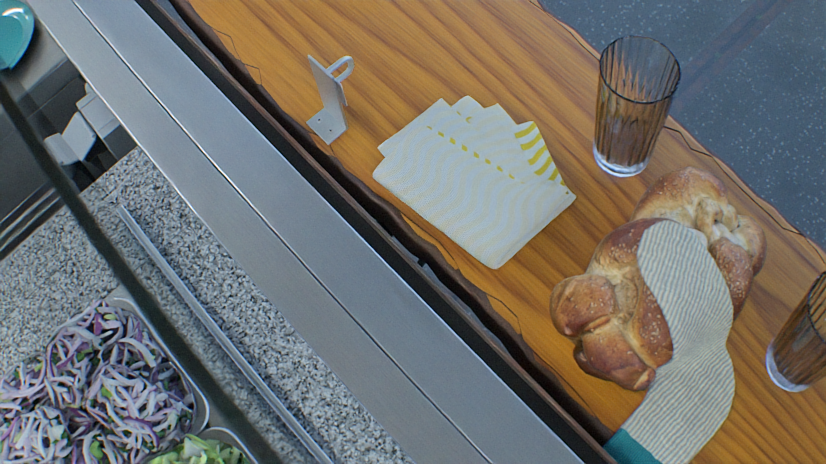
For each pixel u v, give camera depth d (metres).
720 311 0.690
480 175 0.808
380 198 0.828
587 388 0.731
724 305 0.690
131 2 0.946
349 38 0.913
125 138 0.951
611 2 2.052
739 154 1.844
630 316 0.709
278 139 0.858
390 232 0.862
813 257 0.758
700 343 0.704
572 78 0.865
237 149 0.844
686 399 0.713
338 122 0.865
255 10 0.944
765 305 0.744
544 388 0.751
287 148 0.852
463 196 0.796
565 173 0.821
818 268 0.753
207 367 0.306
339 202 0.821
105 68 0.910
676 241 0.699
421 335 0.746
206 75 0.902
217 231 0.810
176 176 0.840
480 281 0.783
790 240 0.768
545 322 0.761
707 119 1.889
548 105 0.854
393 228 0.829
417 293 0.775
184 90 0.882
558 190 0.774
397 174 0.821
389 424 0.717
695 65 1.953
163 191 0.832
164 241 0.808
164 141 0.859
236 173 0.832
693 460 0.694
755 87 1.914
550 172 0.803
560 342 0.751
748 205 0.788
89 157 0.955
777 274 0.756
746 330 0.737
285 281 0.781
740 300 0.696
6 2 1.027
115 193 0.837
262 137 0.847
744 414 0.705
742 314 0.744
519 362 0.763
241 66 0.913
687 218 0.737
